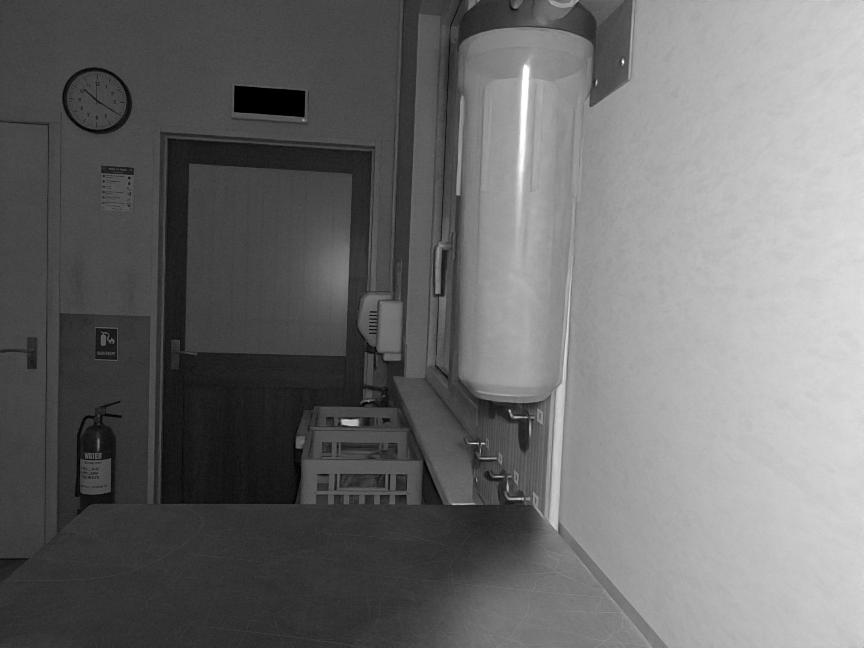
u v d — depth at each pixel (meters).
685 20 0.463
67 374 3.389
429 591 0.381
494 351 0.568
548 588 0.392
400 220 2.992
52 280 3.339
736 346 0.389
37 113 3.282
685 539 0.439
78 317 3.378
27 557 3.424
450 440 1.561
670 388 0.466
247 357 3.596
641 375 0.512
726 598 0.390
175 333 3.544
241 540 0.442
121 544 0.428
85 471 3.273
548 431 0.696
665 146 0.486
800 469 0.331
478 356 0.581
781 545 0.343
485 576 0.404
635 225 0.532
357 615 0.351
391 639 0.329
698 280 0.434
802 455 0.330
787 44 0.353
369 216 3.625
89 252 3.365
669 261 0.474
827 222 0.319
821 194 0.323
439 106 2.436
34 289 3.347
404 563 0.418
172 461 3.584
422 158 2.491
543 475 0.708
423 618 0.351
